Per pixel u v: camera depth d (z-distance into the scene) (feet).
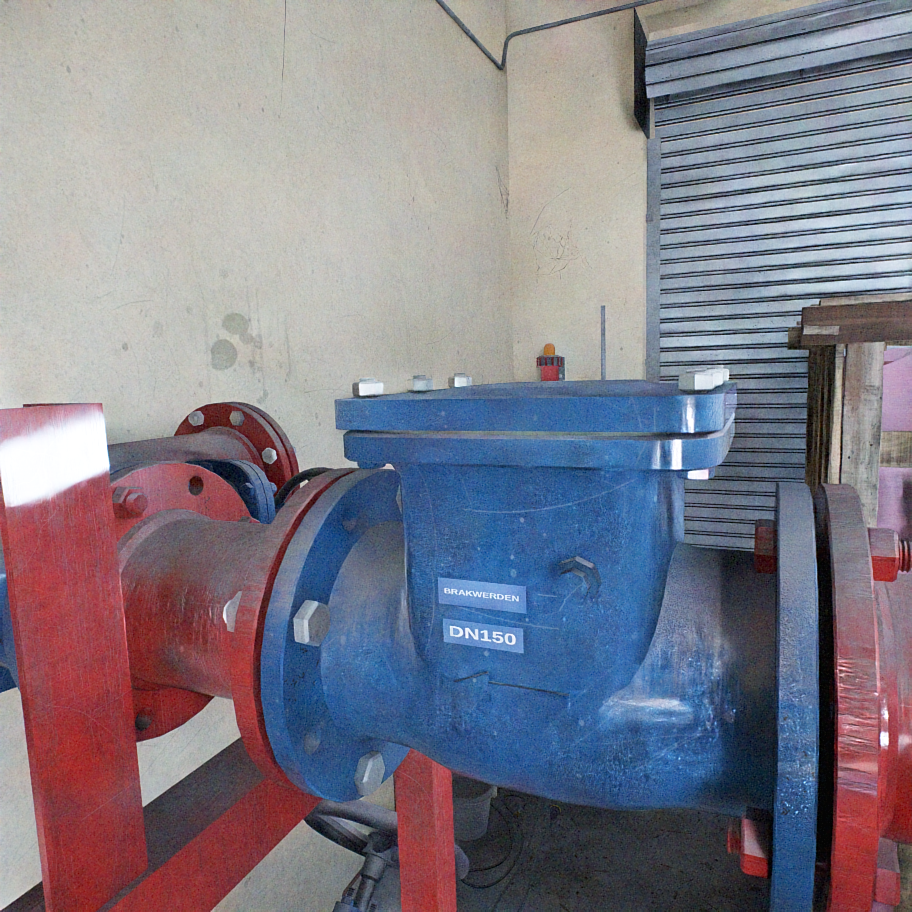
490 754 1.541
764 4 10.816
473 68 10.721
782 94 10.723
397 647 1.634
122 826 1.387
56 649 1.248
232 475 3.116
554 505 1.381
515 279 12.490
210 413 4.937
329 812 3.742
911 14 9.183
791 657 1.180
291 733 1.612
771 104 10.795
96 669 1.324
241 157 6.078
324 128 7.193
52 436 1.231
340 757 1.804
